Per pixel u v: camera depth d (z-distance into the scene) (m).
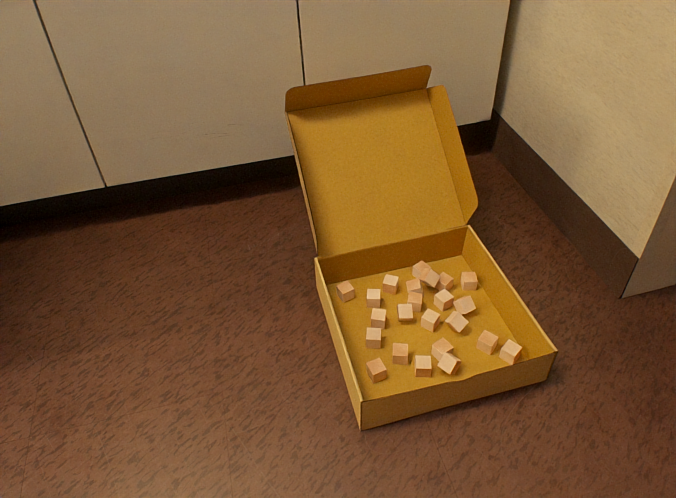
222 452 0.812
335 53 1.095
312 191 1.035
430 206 1.055
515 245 1.120
